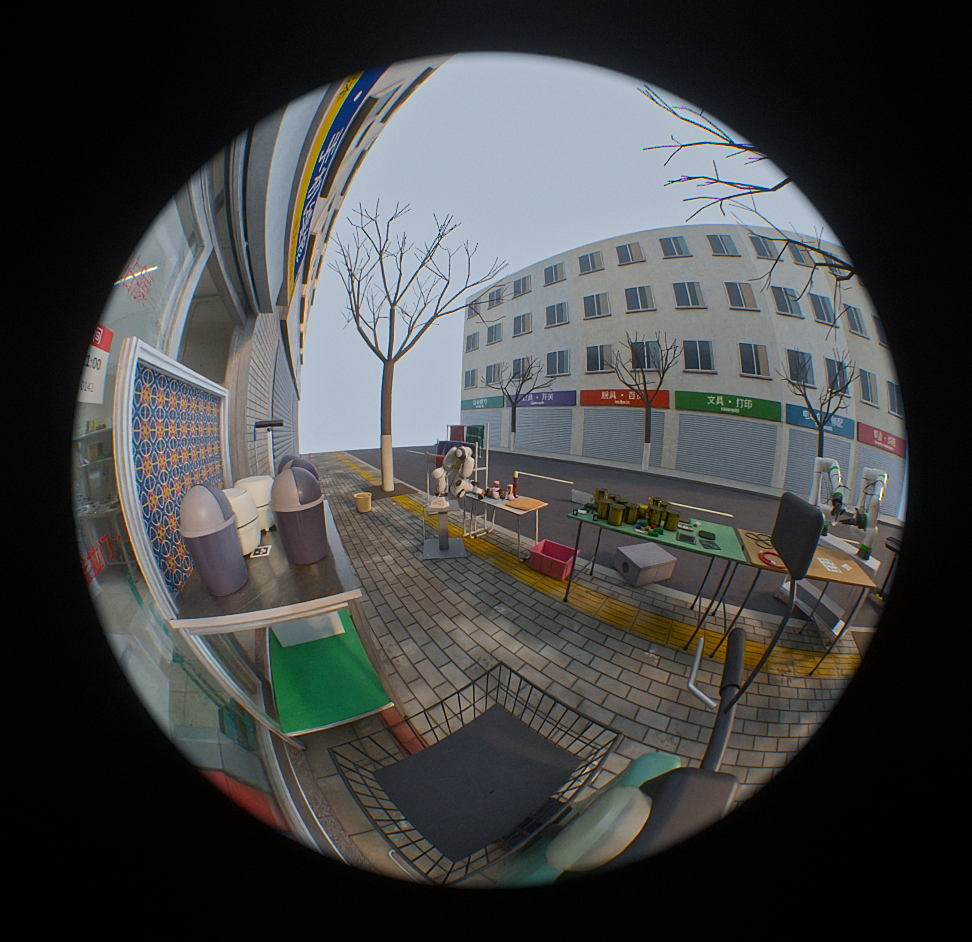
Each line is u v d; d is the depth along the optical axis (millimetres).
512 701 801
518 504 2232
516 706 769
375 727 552
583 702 742
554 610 1523
